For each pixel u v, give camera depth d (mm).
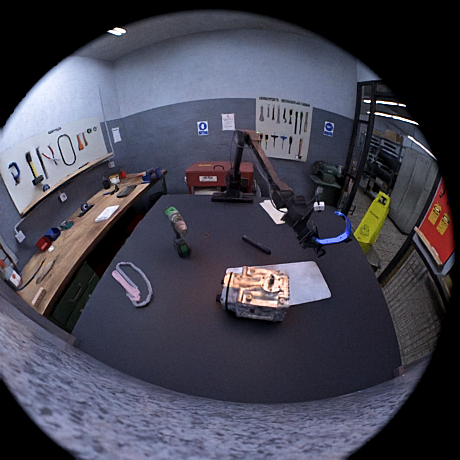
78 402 63
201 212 1128
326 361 428
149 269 794
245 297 518
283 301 468
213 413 186
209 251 856
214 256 829
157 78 1266
